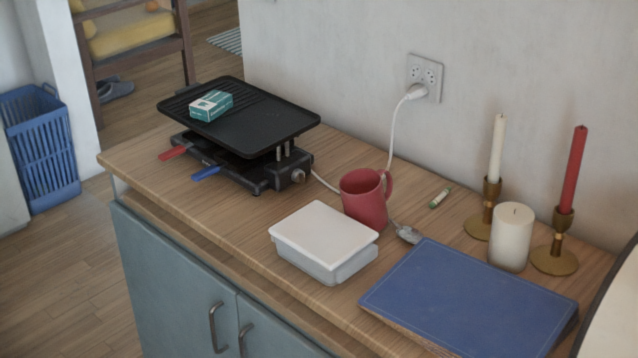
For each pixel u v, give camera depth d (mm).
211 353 1582
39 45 2754
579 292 1174
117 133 3399
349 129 1651
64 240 2702
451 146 1446
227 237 1315
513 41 1241
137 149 1592
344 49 1552
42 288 2474
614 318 958
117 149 1594
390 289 1153
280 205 1399
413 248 1242
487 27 1267
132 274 1732
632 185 1193
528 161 1325
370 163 1526
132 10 3614
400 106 1502
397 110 1386
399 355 1065
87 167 3044
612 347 955
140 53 3438
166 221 1519
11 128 2603
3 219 2622
